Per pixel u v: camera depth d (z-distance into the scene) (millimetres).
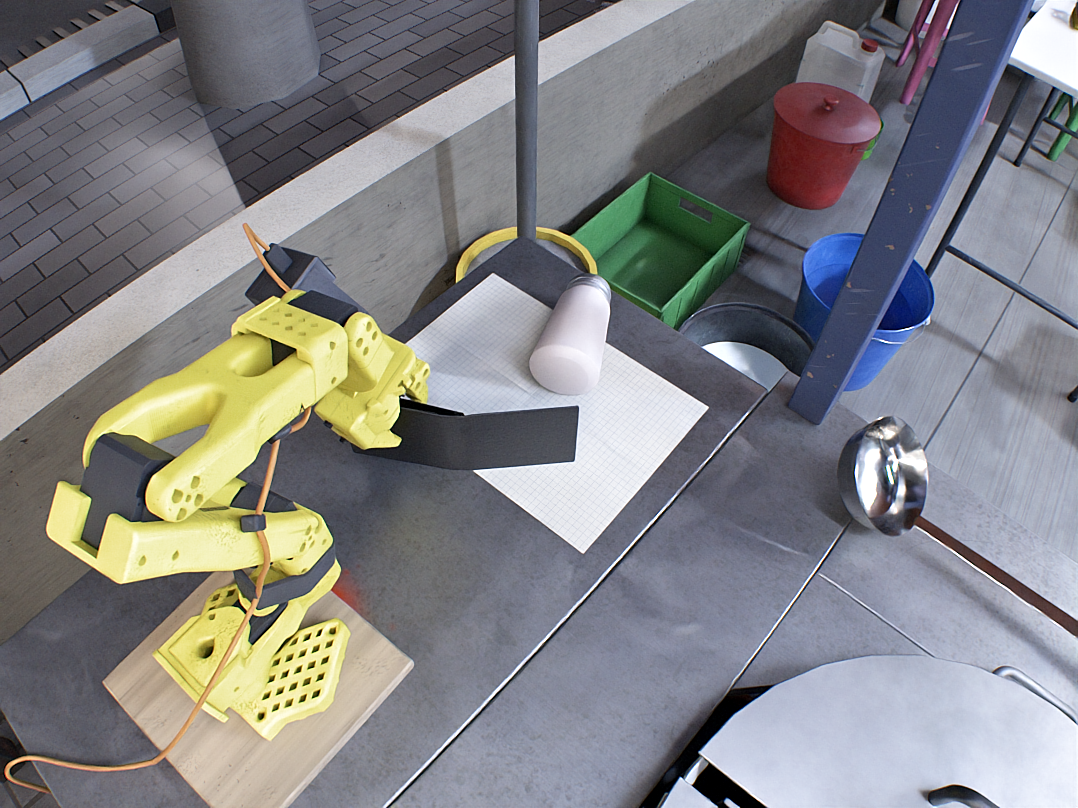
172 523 294
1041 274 1953
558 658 486
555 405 606
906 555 530
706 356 639
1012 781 387
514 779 440
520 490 560
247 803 416
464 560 527
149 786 427
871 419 1648
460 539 537
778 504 555
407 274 1480
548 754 449
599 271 1901
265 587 402
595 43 1553
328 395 451
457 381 619
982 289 1906
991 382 1716
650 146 1962
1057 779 385
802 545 535
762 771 398
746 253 1974
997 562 525
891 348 1541
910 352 1768
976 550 531
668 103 1900
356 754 447
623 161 1896
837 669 433
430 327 653
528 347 641
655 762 447
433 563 525
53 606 495
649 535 540
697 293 1758
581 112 1620
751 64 2153
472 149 1410
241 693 420
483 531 541
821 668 433
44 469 1031
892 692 423
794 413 605
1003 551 530
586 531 541
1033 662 477
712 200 2087
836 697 423
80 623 489
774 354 1541
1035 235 2054
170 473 278
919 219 418
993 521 545
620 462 575
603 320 610
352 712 452
